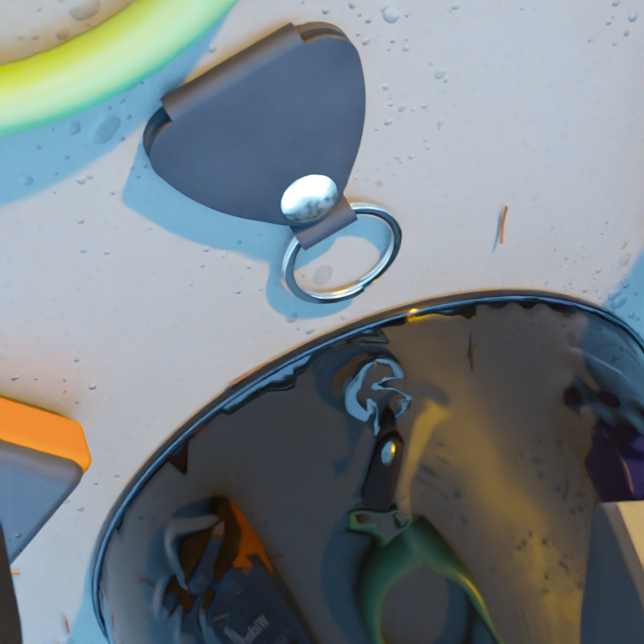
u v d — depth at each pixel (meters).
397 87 0.263
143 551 0.314
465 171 0.288
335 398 0.298
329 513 0.277
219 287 0.286
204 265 0.280
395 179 0.282
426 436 0.284
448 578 0.257
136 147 0.249
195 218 0.269
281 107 0.246
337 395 0.298
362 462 0.282
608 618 0.117
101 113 0.240
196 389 0.308
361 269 0.299
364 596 0.261
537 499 0.268
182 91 0.238
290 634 0.265
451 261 0.309
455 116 0.275
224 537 0.291
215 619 0.281
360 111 0.256
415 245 0.300
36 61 0.216
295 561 0.275
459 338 0.307
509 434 0.283
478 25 0.258
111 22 0.217
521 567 0.255
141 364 0.295
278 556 0.278
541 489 0.271
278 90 0.243
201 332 0.295
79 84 0.217
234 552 0.286
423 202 0.291
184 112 0.238
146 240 0.268
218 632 0.280
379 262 0.298
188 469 0.309
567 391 0.297
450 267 0.311
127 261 0.270
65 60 0.216
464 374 0.297
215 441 0.307
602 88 0.285
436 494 0.272
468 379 0.296
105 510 0.330
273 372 0.308
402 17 0.250
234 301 0.291
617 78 0.284
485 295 0.318
